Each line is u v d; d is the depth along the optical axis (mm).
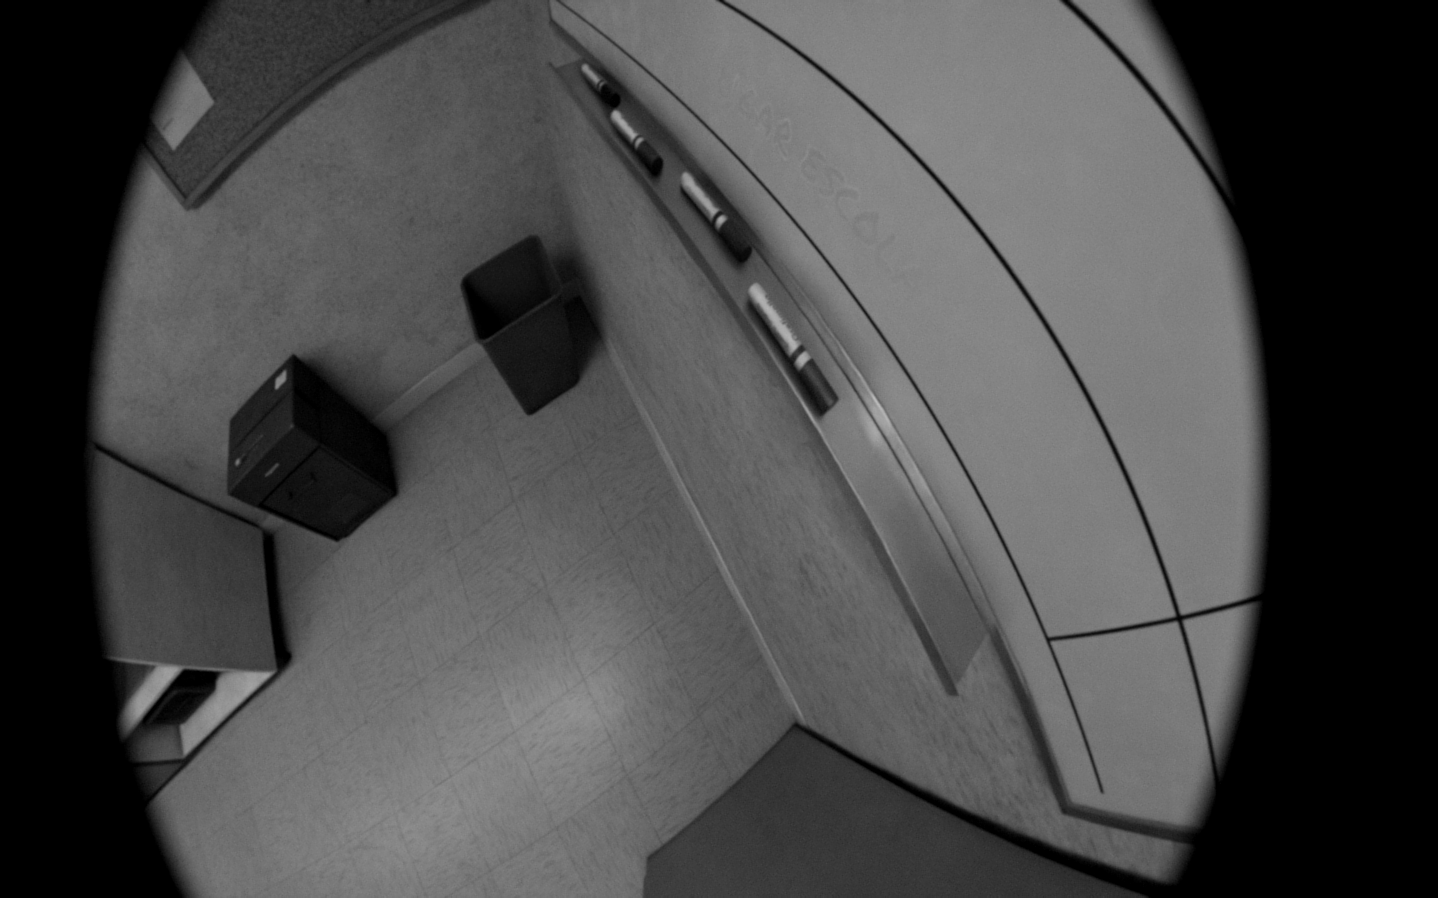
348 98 550
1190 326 77
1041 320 158
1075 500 168
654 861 913
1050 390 166
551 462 1332
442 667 1081
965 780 386
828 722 843
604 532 1269
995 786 328
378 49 528
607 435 1379
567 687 1106
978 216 171
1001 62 117
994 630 264
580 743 1056
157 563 508
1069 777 205
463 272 1127
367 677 1032
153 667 488
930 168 186
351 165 655
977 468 241
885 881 405
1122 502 136
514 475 1307
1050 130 111
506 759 1016
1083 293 128
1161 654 118
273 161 497
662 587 1226
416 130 721
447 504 1254
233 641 744
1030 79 108
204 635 629
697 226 392
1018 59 108
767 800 840
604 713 1090
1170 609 111
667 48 351
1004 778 310
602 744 1060
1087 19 69
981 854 317
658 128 444
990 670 300
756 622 1102
